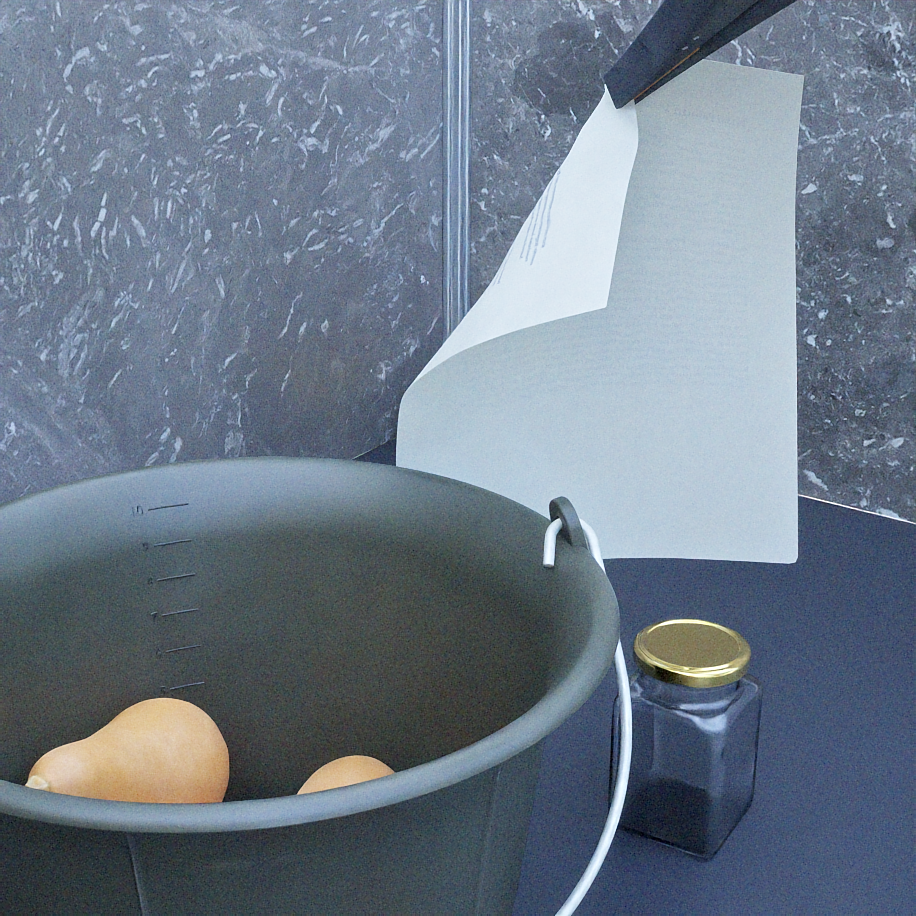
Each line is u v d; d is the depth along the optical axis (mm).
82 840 548
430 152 1430
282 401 1333
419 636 783
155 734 739
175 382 1220
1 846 572
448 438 805
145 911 558
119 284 1148
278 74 1239
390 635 792
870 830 902
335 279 1356
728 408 801
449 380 779
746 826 905
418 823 571
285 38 1237
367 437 1447
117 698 787
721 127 712
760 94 692
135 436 1196
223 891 554
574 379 807
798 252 1291
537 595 706
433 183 1445
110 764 709
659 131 728
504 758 550
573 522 700
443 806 576
